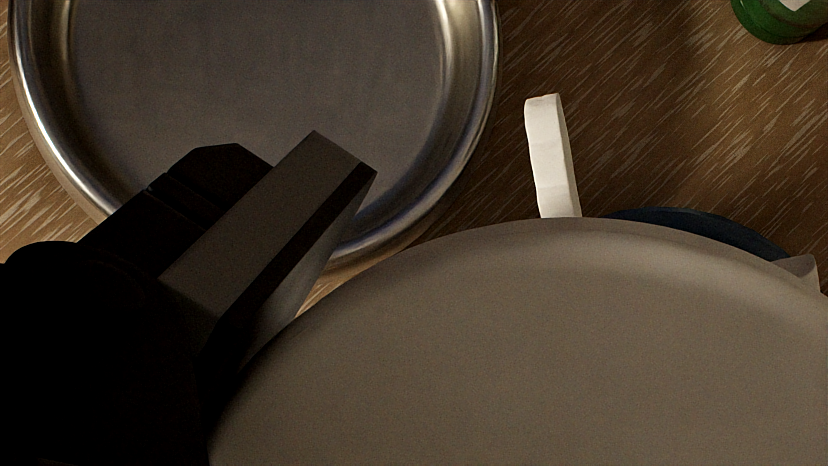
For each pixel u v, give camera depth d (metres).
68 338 0.083
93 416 0.080
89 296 0.085
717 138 0.496
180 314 0.091
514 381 0.103
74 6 0.427
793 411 0.103
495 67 0.429
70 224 0.455
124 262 0.092
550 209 0.151
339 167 0.120
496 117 0.481
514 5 0.481
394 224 0.423
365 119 0.445
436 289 0.100
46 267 0.087
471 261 0.099
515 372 0.103
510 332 0.101
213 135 0.437
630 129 0.490
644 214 0.458
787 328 0.099
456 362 0.103
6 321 0.081
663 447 0.105
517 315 0.100
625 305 0.099
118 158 0.431
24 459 0.070
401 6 0.447
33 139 0.414
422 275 0.100
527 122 0.151
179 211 0.110
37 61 0.405
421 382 0.104
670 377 0.102
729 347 0.101
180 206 0.110
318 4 0.442
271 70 0.440
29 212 0.452
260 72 0.439
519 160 0.483
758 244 0.466
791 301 0.099
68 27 0.426
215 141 0.437
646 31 0.490
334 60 0.443
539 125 0.151
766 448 0.105
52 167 0.412
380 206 0.445
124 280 0.088
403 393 0.104
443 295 0.100
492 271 0.099
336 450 0.107
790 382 0.102
